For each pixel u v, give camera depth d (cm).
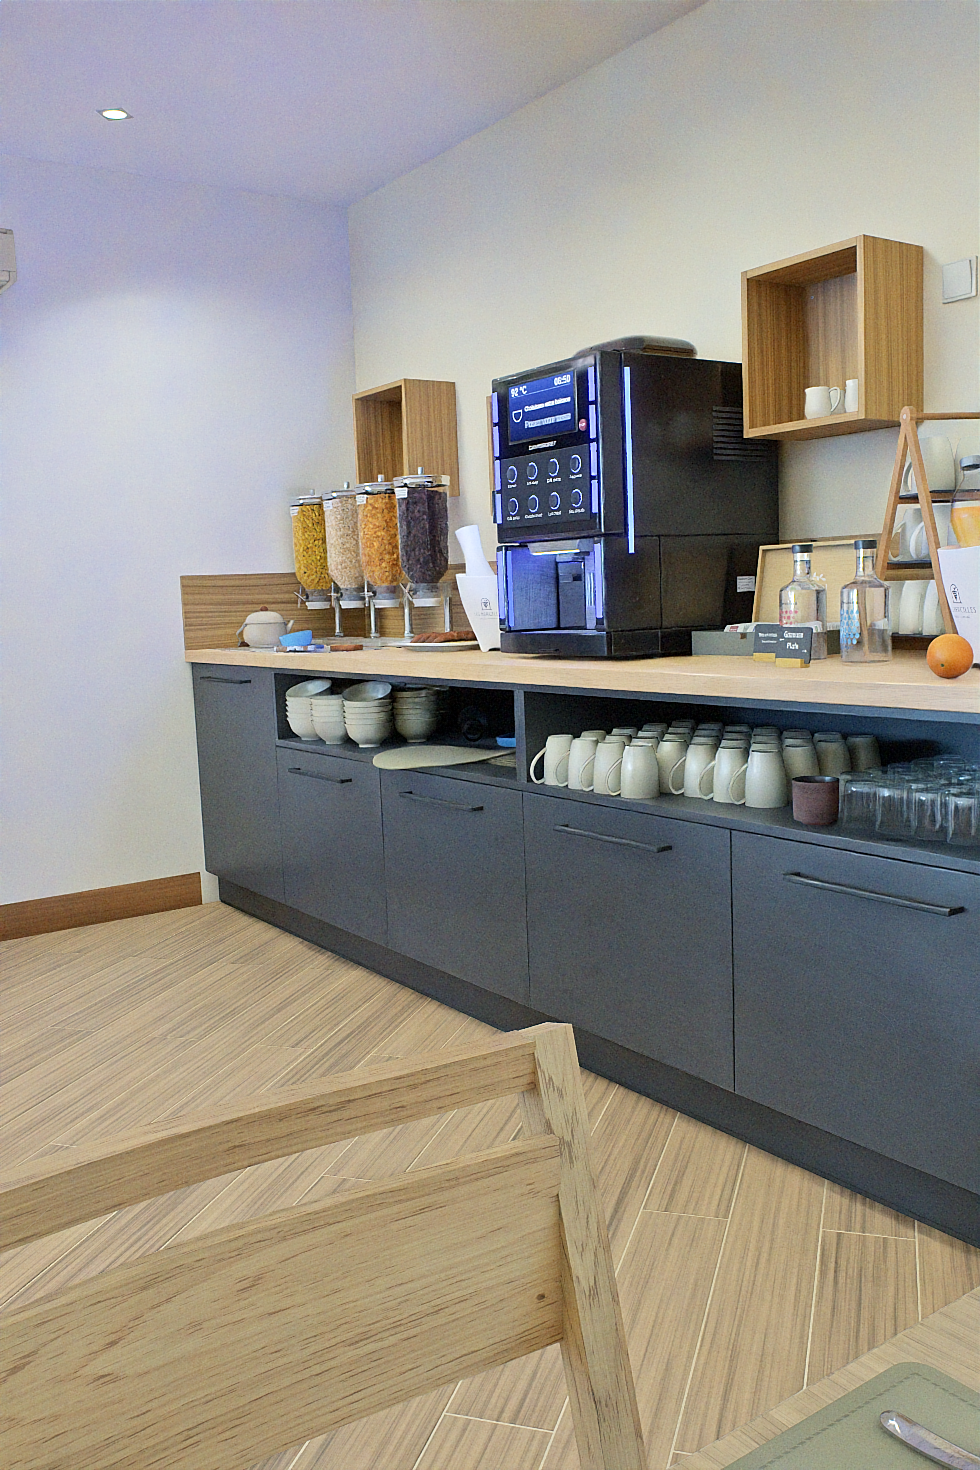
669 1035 250.8
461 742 362.8
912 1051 202.0
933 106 262.0
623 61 336.6
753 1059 232.0
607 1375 71.4
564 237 364.1
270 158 408.8
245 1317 62.1
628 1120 254.9
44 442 408.2
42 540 410.3
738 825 229.2
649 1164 235.1
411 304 434.7
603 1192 225.0
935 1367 53.3
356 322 466.8
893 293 262.8
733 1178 228.2
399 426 444.9
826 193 286.7
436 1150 244.7
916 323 267.8
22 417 403.7
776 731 277.9
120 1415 58.4
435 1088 68.8
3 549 403.5
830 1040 216.1
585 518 275.2
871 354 260.2
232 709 415.6
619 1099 265.5
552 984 282.0
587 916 269.0
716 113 311.4
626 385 271.6
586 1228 72.1
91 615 421.3
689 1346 178.3
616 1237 209.2
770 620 289.7
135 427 425.0
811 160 289.2
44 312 405.1
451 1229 68.0
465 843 306.0
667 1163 235.2
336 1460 157.5
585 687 258.8
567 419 276.8
